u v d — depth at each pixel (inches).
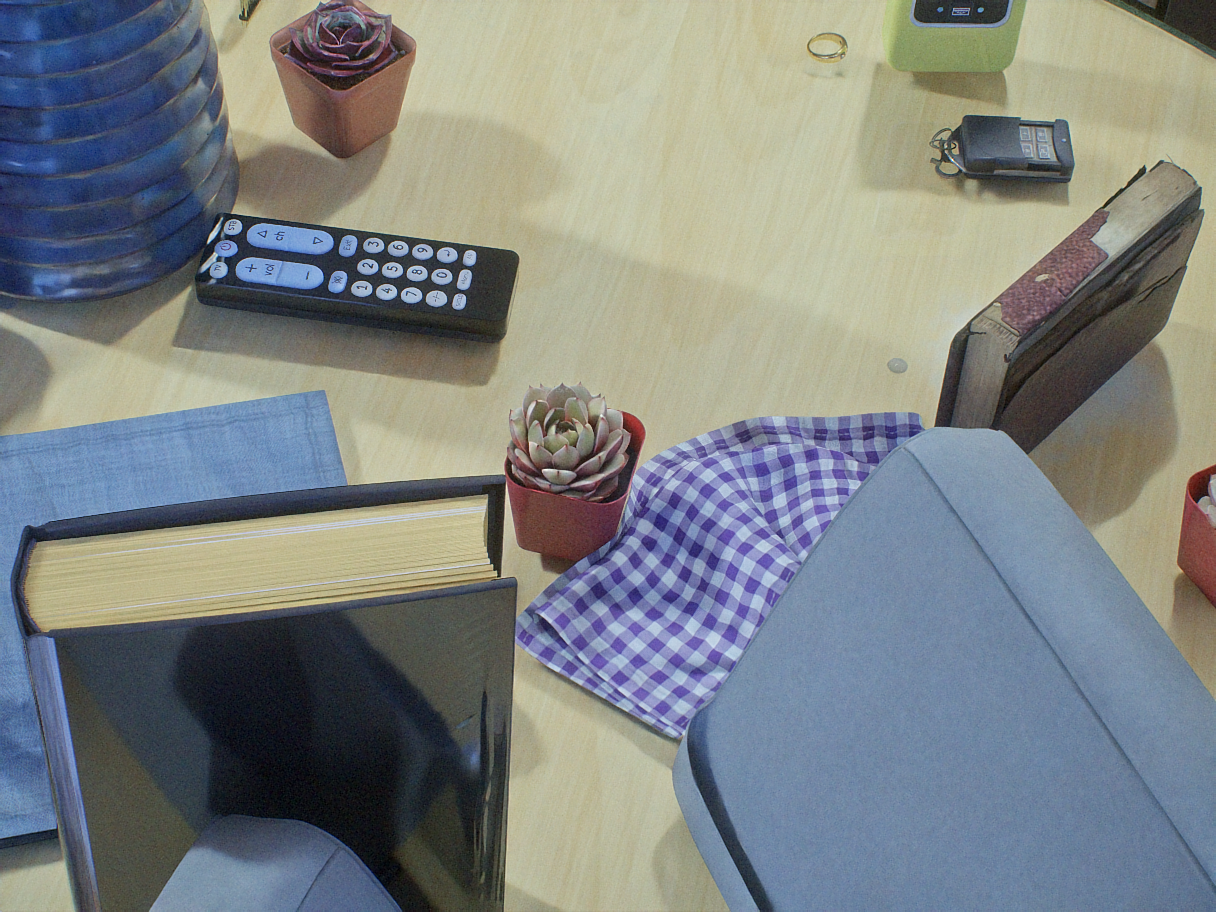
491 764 35.14
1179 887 33.03
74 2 43.70
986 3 52.50
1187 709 33.89
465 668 33.39
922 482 36.97
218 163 48.63
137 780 33.93
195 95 46.98
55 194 46.20
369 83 49.71
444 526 33.00
